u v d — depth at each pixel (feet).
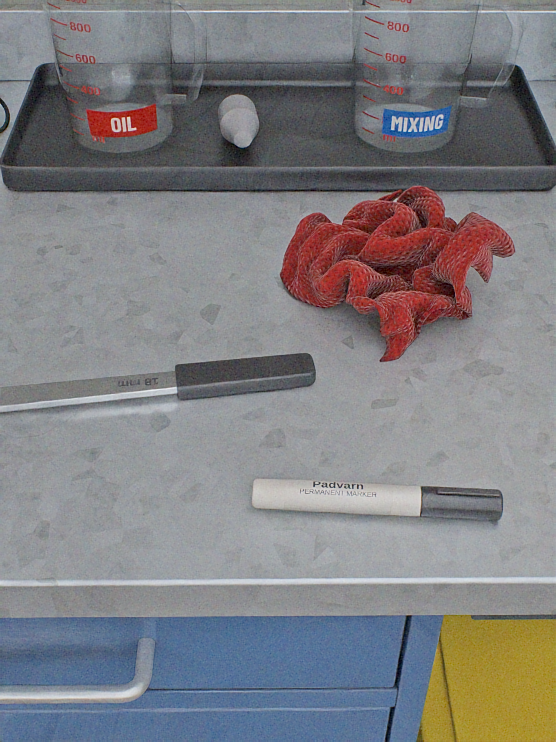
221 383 1.984
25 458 1.883
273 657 2.092
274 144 2.760
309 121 2.860
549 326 2.187
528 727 3.006
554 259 2.375
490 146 2.759
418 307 2.094
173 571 1.690
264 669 2.126
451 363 2.093
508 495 1.821
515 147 2.755
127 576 1.682
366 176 2.553
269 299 2.253
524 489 1.832
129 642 2.044
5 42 2.975
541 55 3.022
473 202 2.561
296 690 2.195
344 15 2.928
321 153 2.724
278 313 2.215
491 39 2.985
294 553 1.720
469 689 3.099
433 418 1.970
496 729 3.001
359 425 1.954
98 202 2.551
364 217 2.374
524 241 2.431
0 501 1.803
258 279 2.309
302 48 2.998
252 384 1.996
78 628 2.005
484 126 2.844
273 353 2.113
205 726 2.303
